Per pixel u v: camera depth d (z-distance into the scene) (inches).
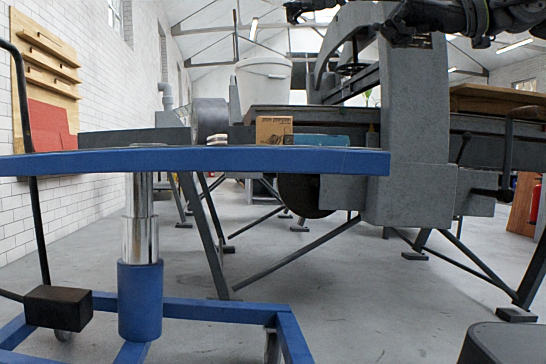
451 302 44.73
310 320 46.45
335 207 43.33
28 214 92.98
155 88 266.69
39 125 92.72
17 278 73.35
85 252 93.31
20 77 39.19
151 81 250.64
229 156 17.74
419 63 32.18
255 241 97.43
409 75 33.10
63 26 105.95
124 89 179.04
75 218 123.52
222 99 29.80
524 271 51.98
